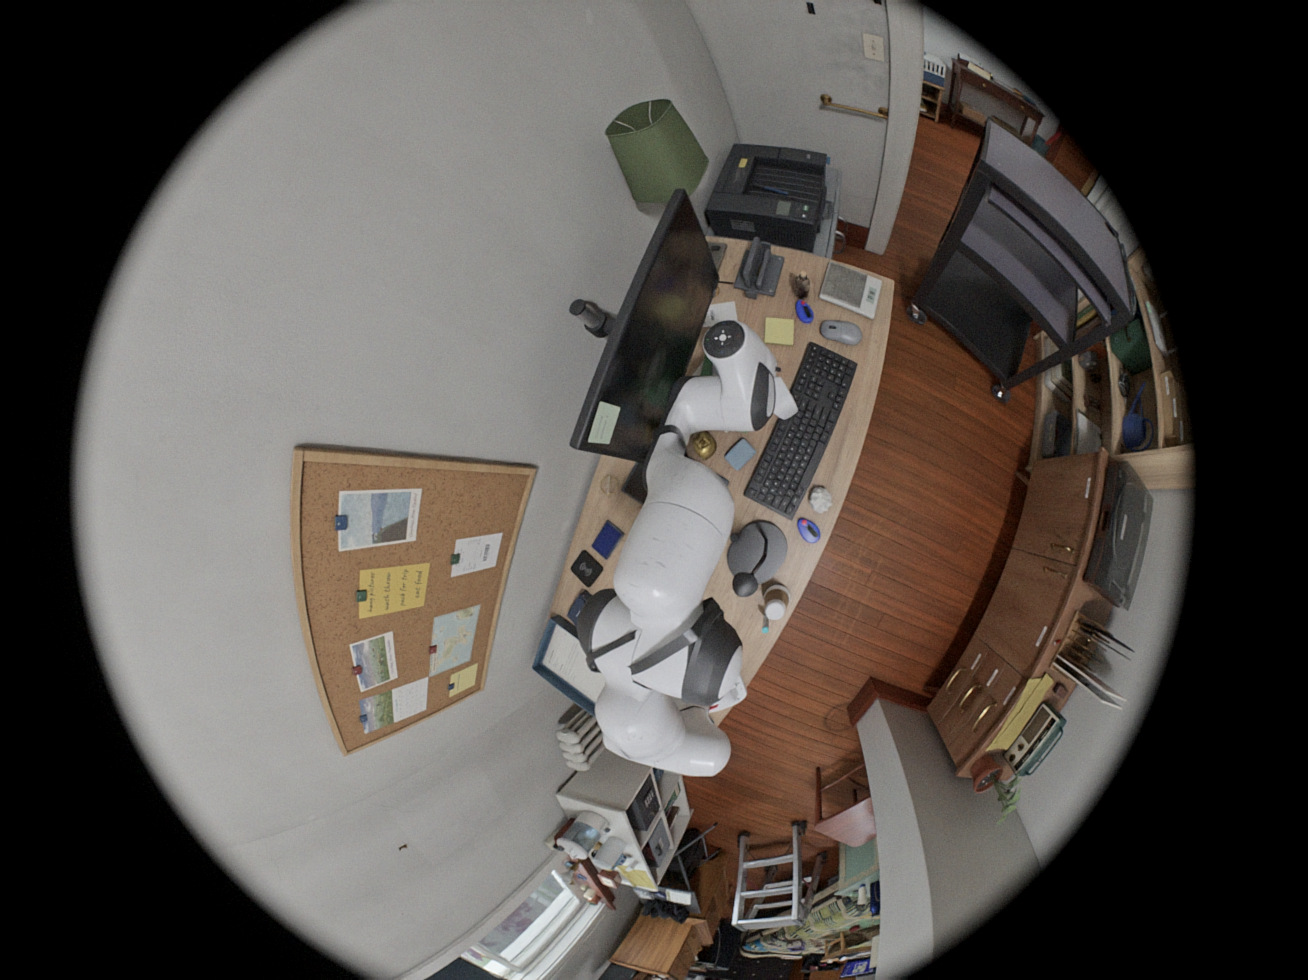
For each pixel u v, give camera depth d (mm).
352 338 289
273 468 241
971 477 984
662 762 442
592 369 782
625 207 597
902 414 1156
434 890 330
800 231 711
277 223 116
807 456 695
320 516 315
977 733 455
